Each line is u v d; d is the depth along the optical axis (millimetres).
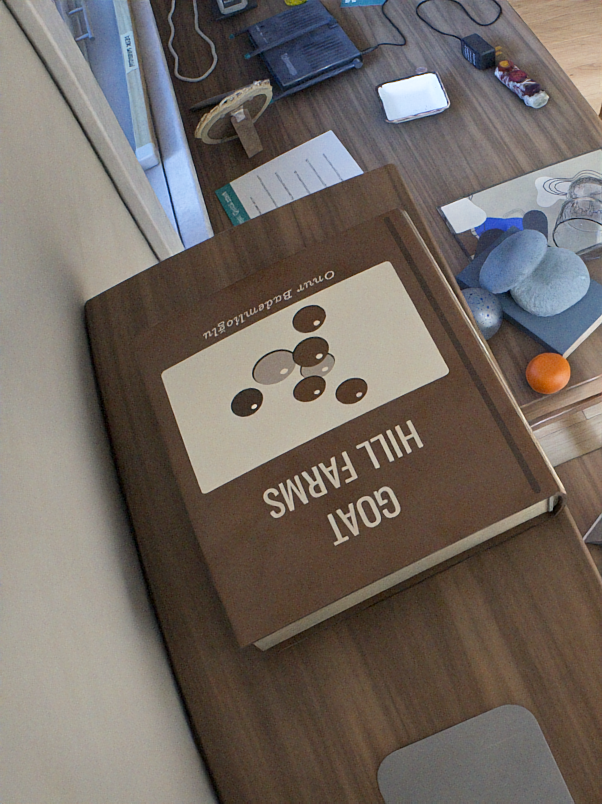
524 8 2268
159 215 741
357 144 1222
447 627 398
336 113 1241
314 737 386
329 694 391
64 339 397
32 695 243
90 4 1098
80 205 503
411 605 400
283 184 1202
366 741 386
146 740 329
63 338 396
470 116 1234
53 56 484
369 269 408
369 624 398
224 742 385
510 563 405
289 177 1205
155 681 369
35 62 469
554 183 1194
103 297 442
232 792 380
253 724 387
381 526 377
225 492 381
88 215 520
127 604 371
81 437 383
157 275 445
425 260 409
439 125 1230
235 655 395
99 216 554
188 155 1002
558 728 387
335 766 383
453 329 400
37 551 288
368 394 392
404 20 1301
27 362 332
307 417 389
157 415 391
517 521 401
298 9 1275
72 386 391
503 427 388
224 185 1208
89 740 274
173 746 358
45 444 330
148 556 406
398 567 373
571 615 399
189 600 401
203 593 401
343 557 374
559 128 1227
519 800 378
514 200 1186
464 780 380
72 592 310
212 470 384
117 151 605
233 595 370
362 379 394
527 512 397
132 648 356
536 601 401
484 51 1221
